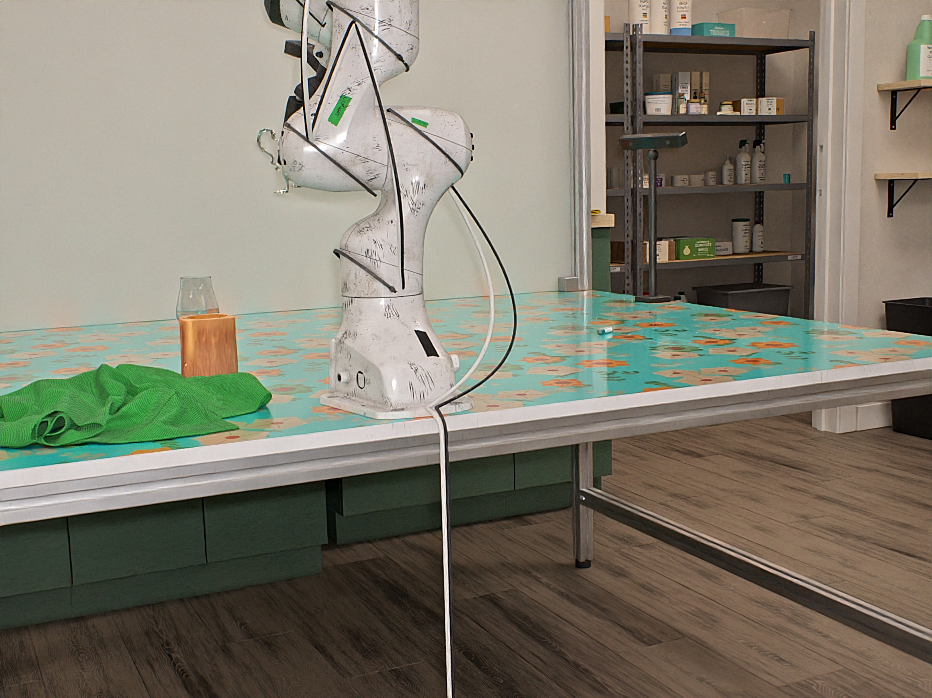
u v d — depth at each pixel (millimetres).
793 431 4608
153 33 2453
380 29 1417
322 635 2646
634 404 1538
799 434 4553
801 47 6656
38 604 2757
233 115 2549
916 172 4284
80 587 2795
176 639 2645
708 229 6985
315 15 1842
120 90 2438
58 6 2365
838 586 2873
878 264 4540
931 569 2978
